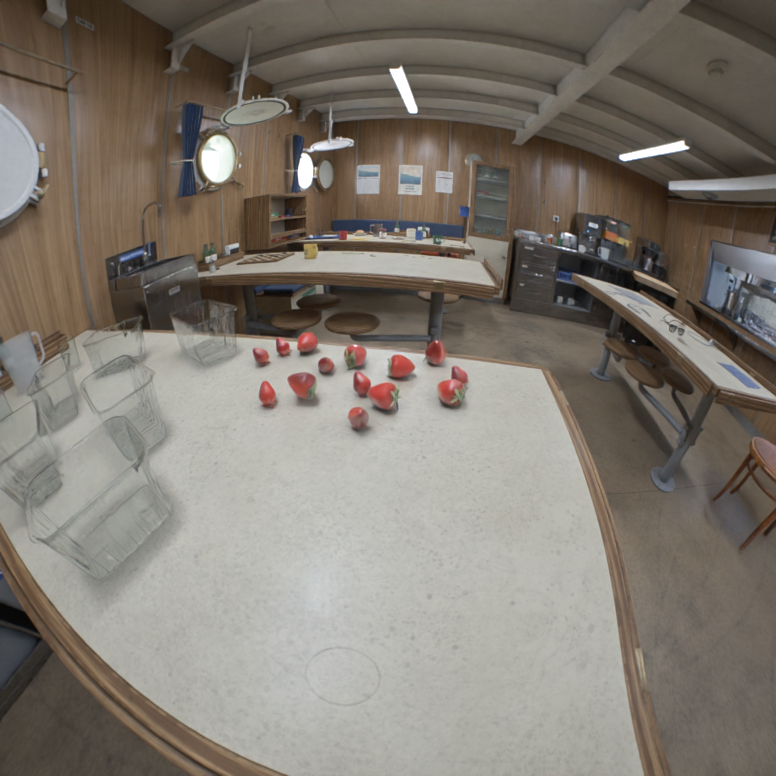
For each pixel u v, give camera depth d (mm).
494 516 320
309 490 348
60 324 707
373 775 78
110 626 128
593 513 306
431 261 1749
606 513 302
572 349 2649
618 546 259
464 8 645
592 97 1210
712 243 1817
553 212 3229
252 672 147
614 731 76
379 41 953
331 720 119
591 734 81
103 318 979
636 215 2844
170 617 169
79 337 793
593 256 2884
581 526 292
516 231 3377
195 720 89
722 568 580
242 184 1804
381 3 655
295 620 206
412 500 343
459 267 1636
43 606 105
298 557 268
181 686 111
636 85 720
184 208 1360
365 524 312
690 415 1694
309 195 3019
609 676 120
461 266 1672
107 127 567
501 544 286
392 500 343
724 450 1260
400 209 3629
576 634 174
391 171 3372
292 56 1038
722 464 1147
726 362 848
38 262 517
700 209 1861
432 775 77
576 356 2517
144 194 1001
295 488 349
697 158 1087
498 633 195
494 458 403
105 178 703
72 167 507
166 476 330
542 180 3037
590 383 2100
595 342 2879
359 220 3746
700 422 922
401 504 338
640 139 1516
